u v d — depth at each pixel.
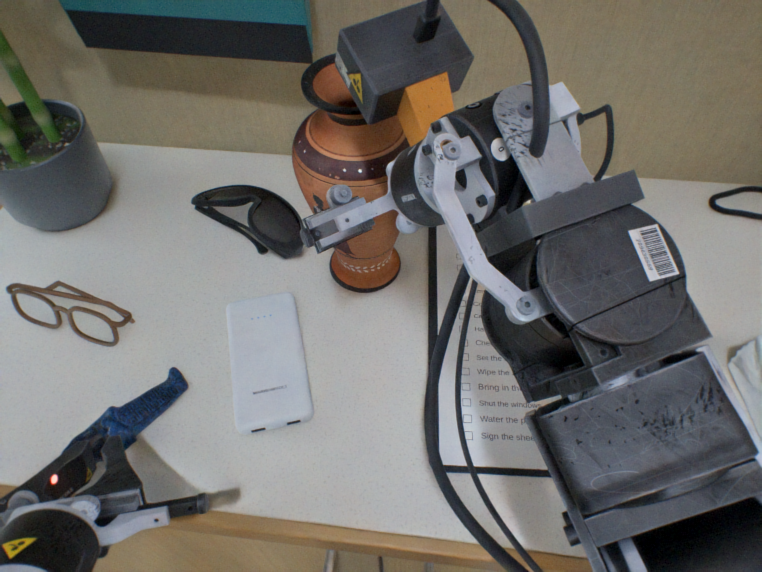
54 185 0.573
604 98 0.596
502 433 0.474
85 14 0.541
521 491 0.449
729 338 0.530
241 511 0.444
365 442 0.476
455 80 0.332
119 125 0.709
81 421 0.493
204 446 0.477
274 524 0.437
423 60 0.312
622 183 0.234
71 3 0.533
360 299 0.567
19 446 0.481
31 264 0.605
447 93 0.320
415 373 0.515
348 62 0.317
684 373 0.217
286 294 0.553
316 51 0.594
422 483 0.454
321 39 0.582
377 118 0.327
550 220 0.225
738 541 0.216
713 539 0.221
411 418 0.488
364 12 0.554
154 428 0.488
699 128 0.611
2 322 0.560
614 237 0.230
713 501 0.225
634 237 0.230
